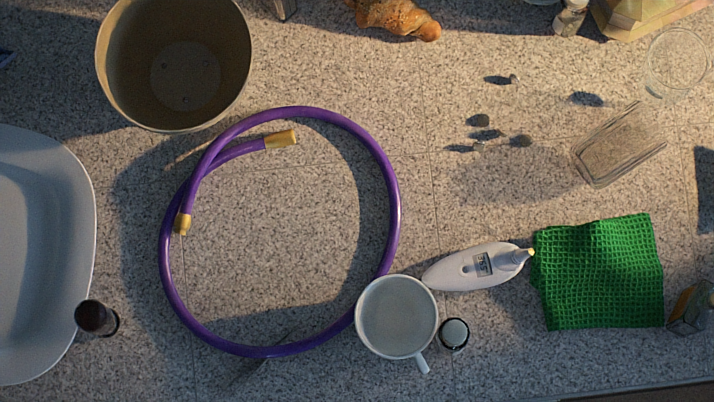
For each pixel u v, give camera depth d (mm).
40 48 1892
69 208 1838
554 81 1881
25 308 1834
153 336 1838
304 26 1893
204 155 1843
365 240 1854
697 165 1864
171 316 1842
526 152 1868
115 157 1871
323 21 1894
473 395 1825
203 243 1854
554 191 1861
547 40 1889
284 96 1880
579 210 1857
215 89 1878
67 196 1840
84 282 1821
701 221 1854
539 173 1864
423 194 1861
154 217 1860
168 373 1832
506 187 1862
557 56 1886
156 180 1866
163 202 1862
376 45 1889
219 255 1852
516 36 1890
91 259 1825
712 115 1873
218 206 1861
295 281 1847
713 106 1875
